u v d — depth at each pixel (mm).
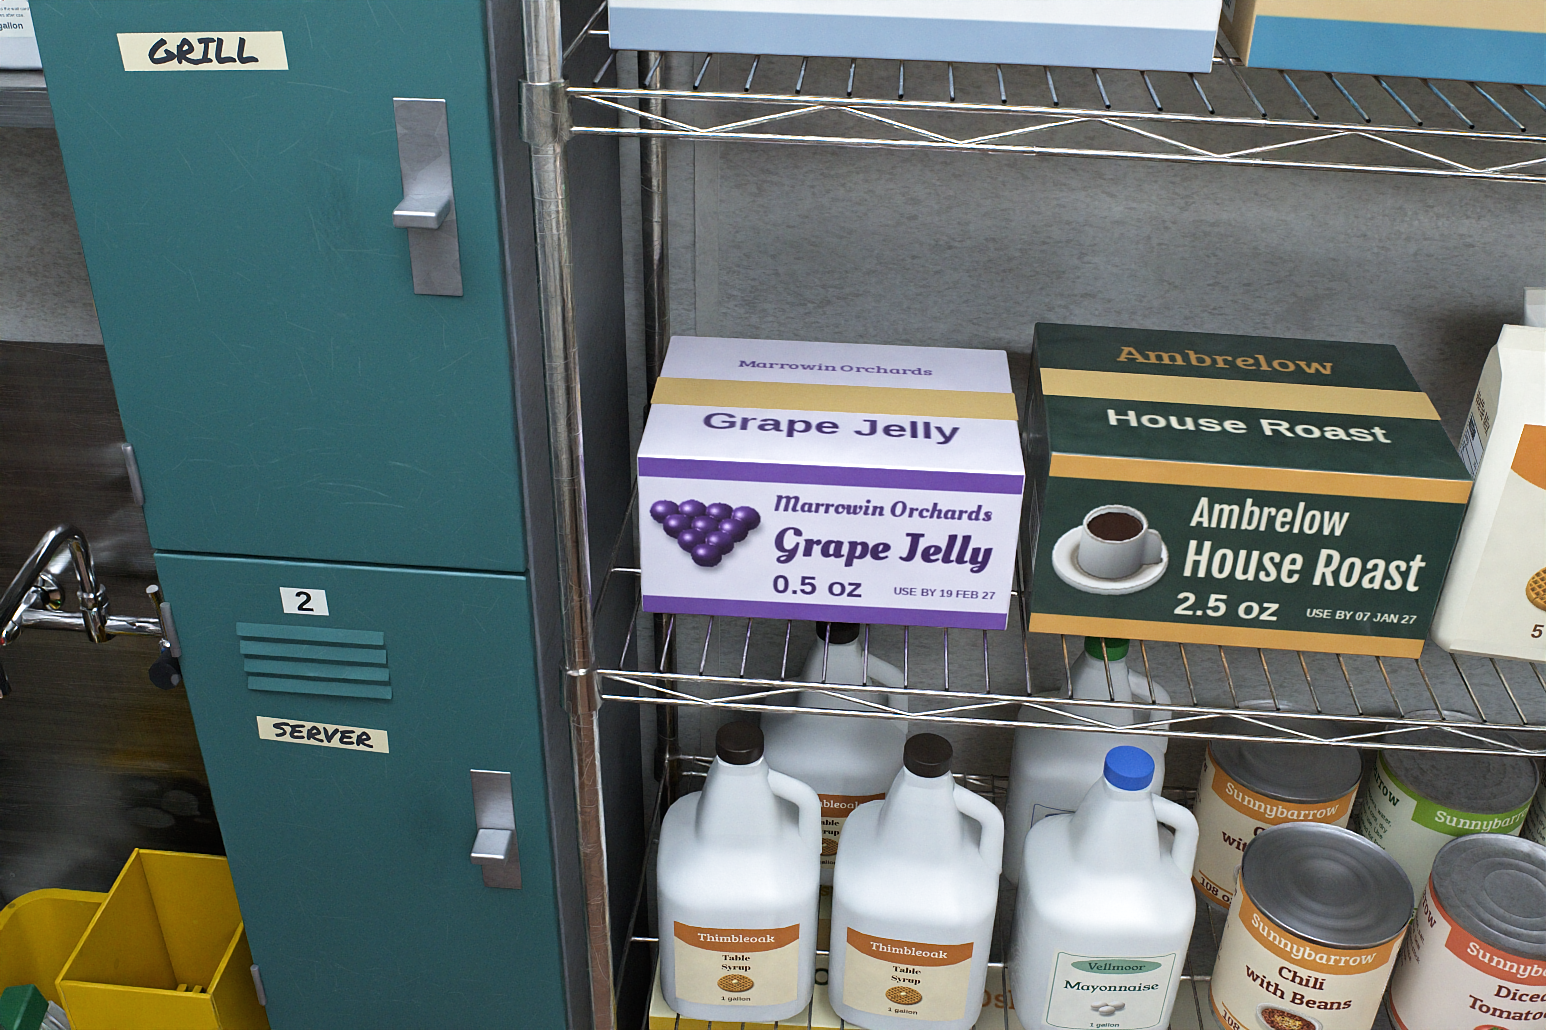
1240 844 1534
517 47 1005
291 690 1210
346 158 973
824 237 1474
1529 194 1395
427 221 953
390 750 1241
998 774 1816
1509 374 1108
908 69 1381
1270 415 1198
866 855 1387
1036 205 1440
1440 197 1403
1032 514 1246
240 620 1181
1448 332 1474
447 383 1055
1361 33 979
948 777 1351
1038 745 1537
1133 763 1336
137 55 946
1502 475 1123
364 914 1348
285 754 1253
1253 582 1183
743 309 1521
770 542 1197
